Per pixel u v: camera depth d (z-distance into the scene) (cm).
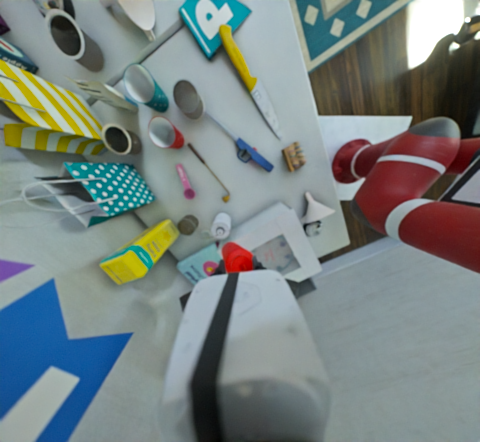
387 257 132.6
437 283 101.2
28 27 33.5
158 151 44.9
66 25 31.4
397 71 95.4
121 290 39.1
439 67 95.4
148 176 47.8
